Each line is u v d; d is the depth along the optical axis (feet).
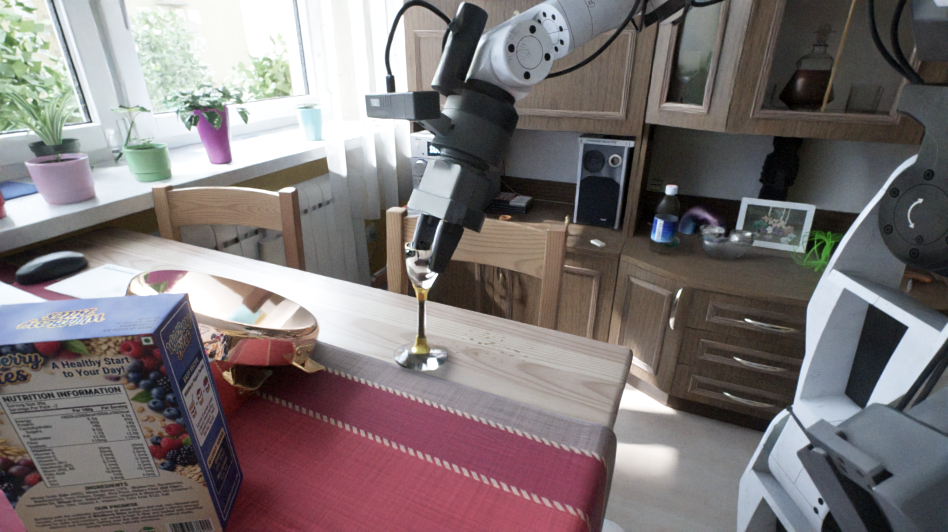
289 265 3.418
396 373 1.954
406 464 1.531
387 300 2.529
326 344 2.146
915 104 1.447
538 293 5.740
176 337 1.123
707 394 4.897
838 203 5.505
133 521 1.241
